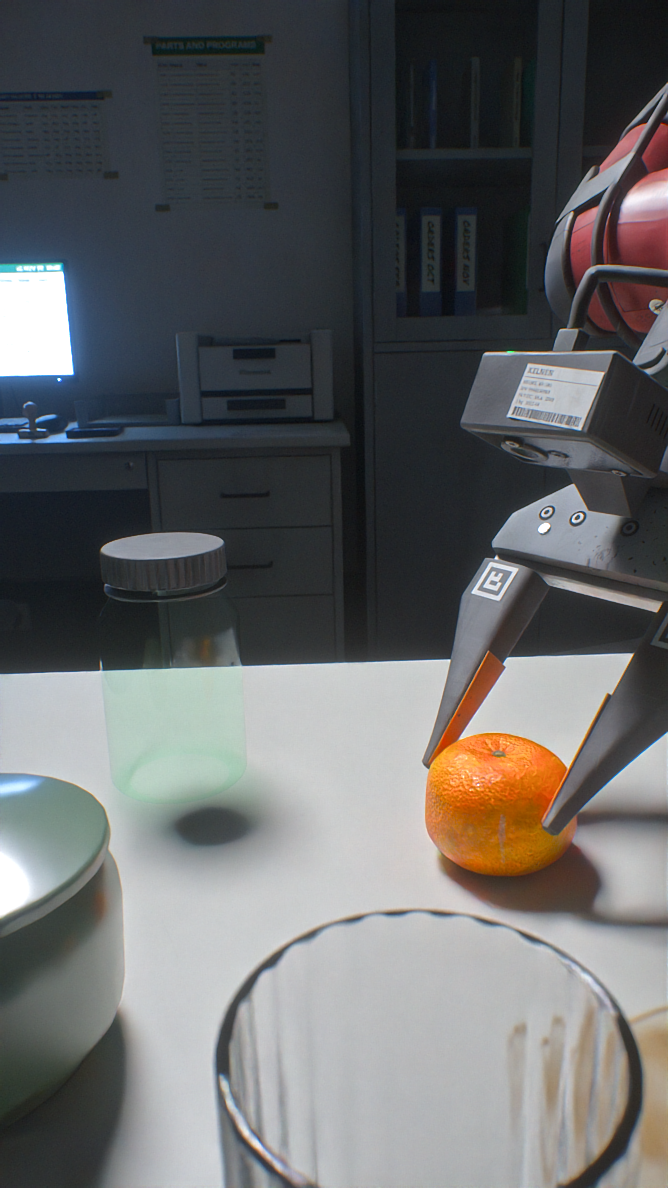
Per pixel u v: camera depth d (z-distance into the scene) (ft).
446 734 1.289
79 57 7.754
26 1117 0.834
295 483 6.469
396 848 1.262
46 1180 0.770
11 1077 0.775
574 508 1.333
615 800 1.379
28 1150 0.800
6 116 7.852
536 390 1.095
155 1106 0.843
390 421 7.202
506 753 1.214
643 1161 0.773
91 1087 0.866
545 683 1.852
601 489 1.215
